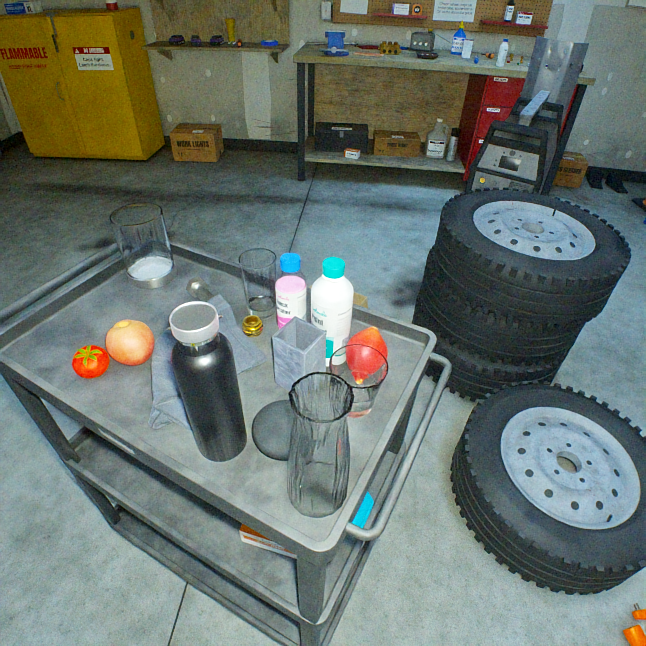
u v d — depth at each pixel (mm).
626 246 1450
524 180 1804
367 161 3228
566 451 1337
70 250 2526
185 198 3084
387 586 1212
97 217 2845
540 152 1774
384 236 2737
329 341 698
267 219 2867
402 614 1157
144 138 3518
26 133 3486
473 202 1627
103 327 802
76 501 1370
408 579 1228
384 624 1137
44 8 3222
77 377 706
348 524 514
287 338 677
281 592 776
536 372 1602
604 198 3339
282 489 570
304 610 685
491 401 1471
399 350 778
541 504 1218
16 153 3775
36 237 2635
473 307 1465
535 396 1484
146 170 3473
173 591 1183
